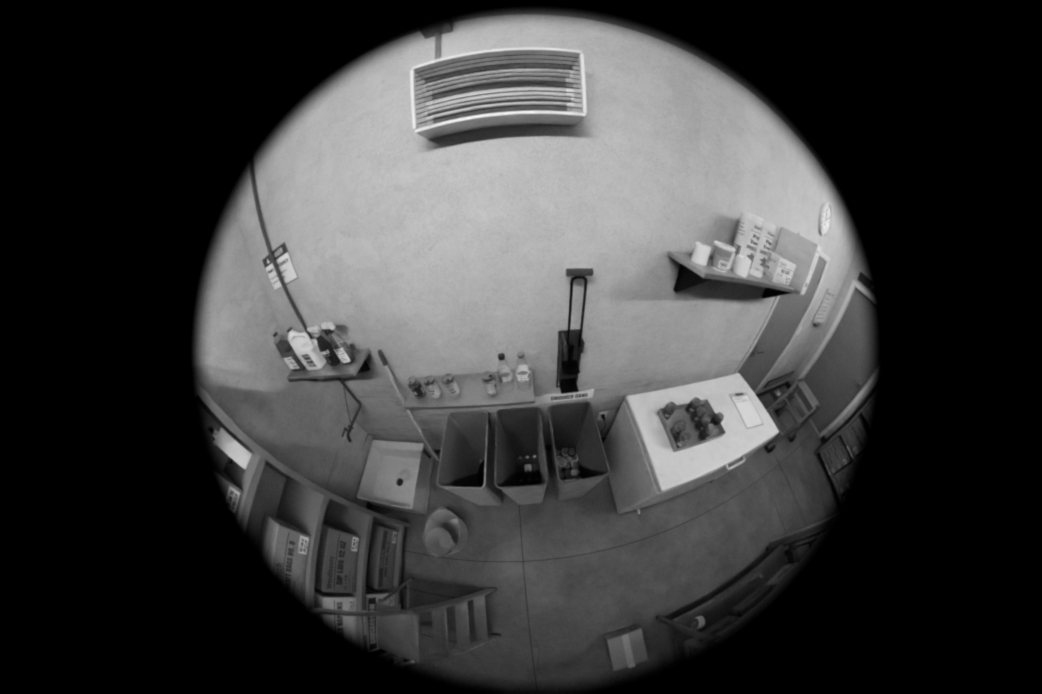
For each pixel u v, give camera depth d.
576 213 0.686
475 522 1.389
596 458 1.241
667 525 1.231
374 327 0.908
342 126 0.295
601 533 1.286
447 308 0.898
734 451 0.888
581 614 0.784
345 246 0.627
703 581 0.748
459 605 0.660
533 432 1.583
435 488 1.593
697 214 0.664
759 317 1.073
